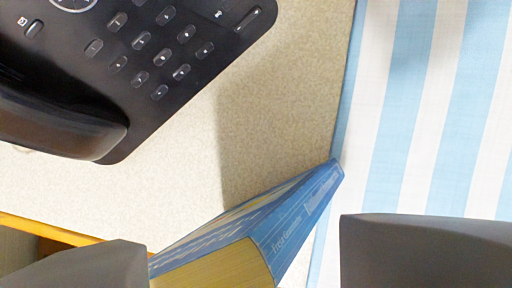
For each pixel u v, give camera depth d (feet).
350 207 0.889
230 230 0.433
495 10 0.768
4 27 0.675
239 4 0.802
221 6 0.791
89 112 0.801
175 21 0.780
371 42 0.842
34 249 4.352
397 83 0.834
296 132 0.918
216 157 0.983
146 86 0.872
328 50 0.879
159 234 1.053
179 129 1.005
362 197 0.879
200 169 0.999
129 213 1.074
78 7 0.689
